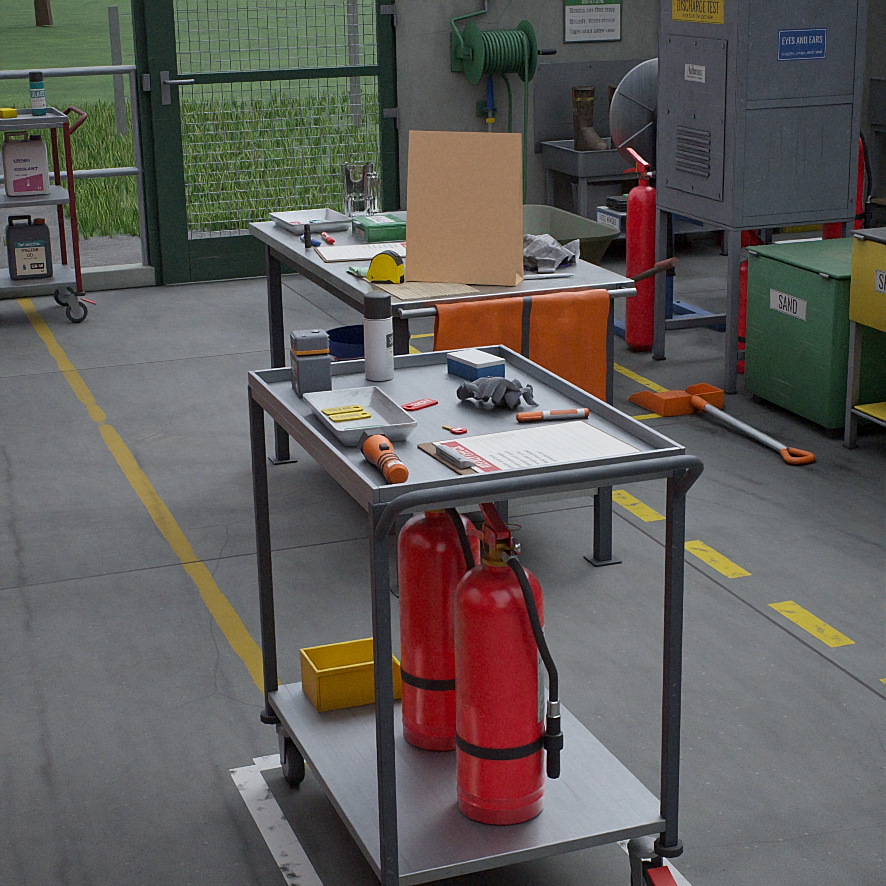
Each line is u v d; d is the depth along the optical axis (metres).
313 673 3.360
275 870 3.177
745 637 4.179
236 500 5.280
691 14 6.290
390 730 2.694
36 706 3.882
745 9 5.965
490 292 4.335
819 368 5.764
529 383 3.255
